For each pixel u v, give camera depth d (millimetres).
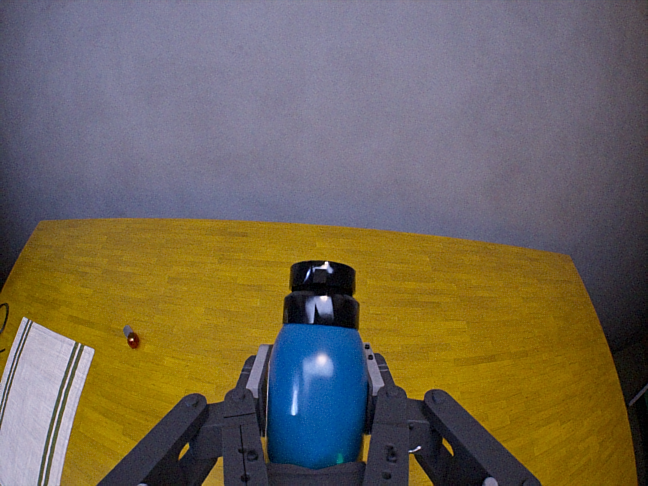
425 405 88
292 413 91
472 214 592
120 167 558
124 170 564
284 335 104
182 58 412
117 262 484
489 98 415
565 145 422
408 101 451
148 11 342
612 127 332
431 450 86
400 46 390
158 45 388
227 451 64
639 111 247
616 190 433
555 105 375
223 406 96
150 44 384
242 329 420
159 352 381
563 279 519
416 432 87
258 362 119
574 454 259
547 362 382
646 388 692
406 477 55
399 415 84
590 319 436
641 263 581
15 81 322
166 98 460
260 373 111
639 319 921
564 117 382
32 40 278
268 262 506
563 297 481
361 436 97
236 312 438
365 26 377
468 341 419
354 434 92
